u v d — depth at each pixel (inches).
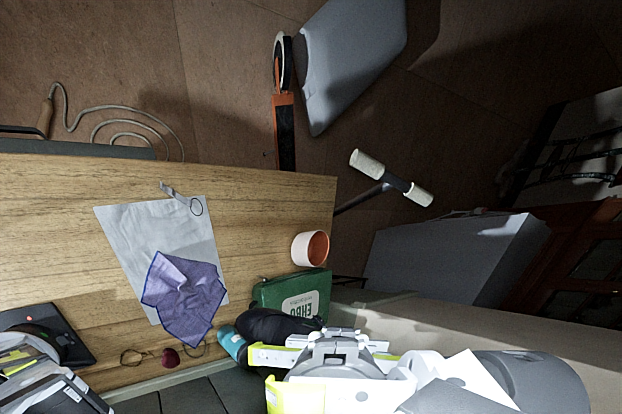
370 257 63.44
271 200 17.81
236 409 15.73
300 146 39.73
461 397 2.33
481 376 2.62
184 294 17.58
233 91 31.48
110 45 24.31
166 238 15.81
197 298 18.55
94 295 15.63
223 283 19.78
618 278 58.53
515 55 49.54
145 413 16.02
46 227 12.61
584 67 62.60
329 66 31.48
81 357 17.01
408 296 25.45
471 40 42.95
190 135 32.03
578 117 61.33
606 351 12.09
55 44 22.57
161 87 28.04
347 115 40.43
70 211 12.73
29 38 21.62
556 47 53.68
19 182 11.19
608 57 65.15
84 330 16.54
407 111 45.30
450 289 48.08
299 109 36.47
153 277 16.73
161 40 25.82
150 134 30.03
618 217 60.28
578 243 60.67
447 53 42.29
